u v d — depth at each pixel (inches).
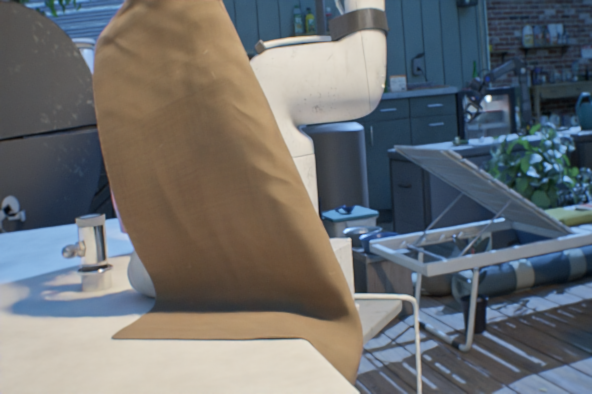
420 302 144.64
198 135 20.15
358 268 152.60
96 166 50.19
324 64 33.32
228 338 18.29
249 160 19.83
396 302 37.51
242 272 21.02
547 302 133.69
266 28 251.73
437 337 122.25
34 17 48.43
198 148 20.22
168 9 20.05
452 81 272.10
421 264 109.88
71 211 49.87
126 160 20.54
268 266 20.56
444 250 161.04
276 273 20.52
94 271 25.07
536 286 143.88
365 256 133.41
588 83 439.64
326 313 19.95
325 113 33.92
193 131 20.16
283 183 19.75
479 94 192.03
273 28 252.41
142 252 21.50
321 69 33.29
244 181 19.98
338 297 19.70
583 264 145.04
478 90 192.60
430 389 100.35
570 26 462.51
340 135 171.09
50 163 49.30
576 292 137.37
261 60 34.18
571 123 442.53
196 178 20.42
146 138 20.38
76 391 15.46
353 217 154.70
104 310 22.48
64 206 49.72
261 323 19.28
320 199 155.43
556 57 460.50
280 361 16.39
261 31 251.32
